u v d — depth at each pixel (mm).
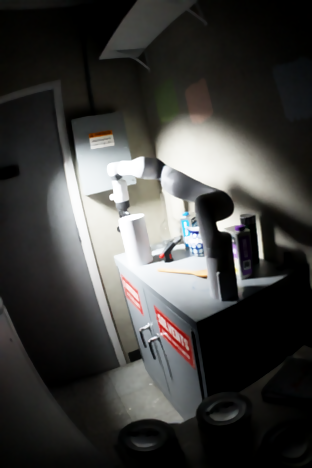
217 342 777
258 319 840
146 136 1738
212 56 962
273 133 843
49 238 1569
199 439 429
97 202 1665
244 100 911
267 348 892
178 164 1528
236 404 403
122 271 1461
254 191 1028
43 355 1619
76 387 1650
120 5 1461
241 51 803
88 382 1706
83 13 1344
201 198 766
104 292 1755
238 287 878
